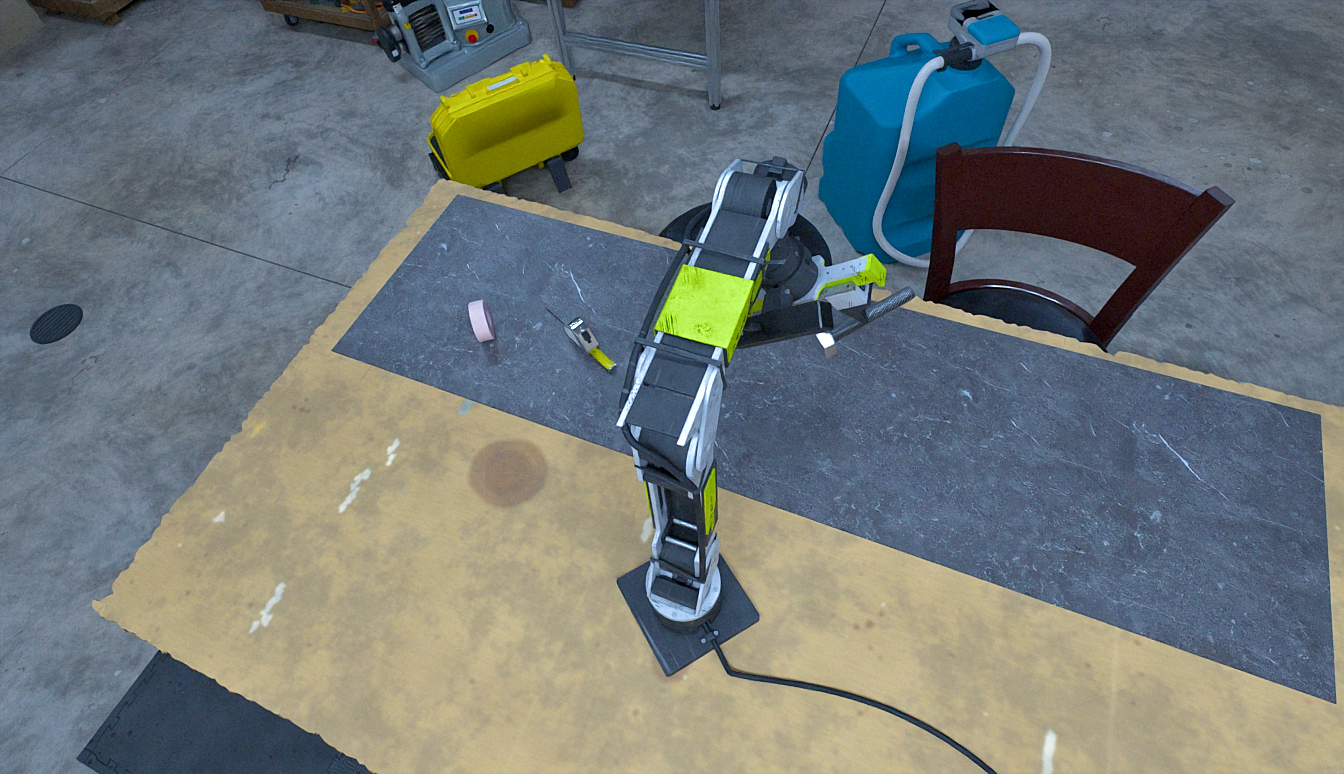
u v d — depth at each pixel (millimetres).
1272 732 839
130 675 1927
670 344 637
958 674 902
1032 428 1078
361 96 3324
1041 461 1047
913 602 955
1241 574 937
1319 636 889
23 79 3663
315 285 2675
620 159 2922
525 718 917
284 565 1062
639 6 3545
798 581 984
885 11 3340
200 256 2816
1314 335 2193
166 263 2811
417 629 992
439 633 986
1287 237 2409
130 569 1079
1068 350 1148
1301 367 2136
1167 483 1013
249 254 2799
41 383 2525
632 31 3429
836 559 996
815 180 2756
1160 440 1050
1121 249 1417
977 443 1072
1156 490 1009
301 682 966
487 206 1454
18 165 3255
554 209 1435
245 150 3171
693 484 659
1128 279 1431
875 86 2132
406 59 3315
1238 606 916
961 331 1186
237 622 1020
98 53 3742
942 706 884
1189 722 852
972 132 2100
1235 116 2753
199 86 3487
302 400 1226
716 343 628
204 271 2768
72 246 2915
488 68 3361
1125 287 1440
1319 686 859
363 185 2970
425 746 909
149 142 3266
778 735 881
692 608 886
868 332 1201
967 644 921
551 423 1155
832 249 2554
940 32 3213
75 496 2254
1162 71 2935
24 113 3488
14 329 2683
